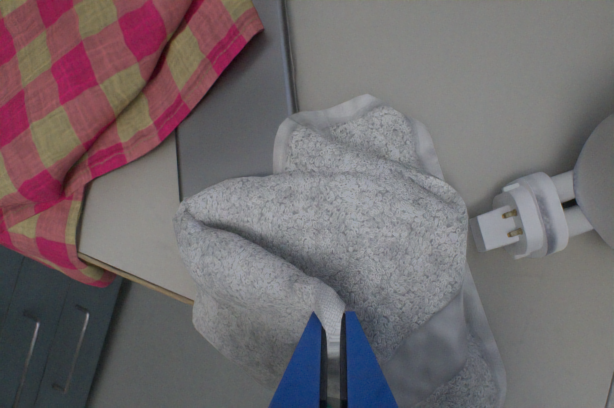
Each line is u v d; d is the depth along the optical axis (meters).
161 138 0.228
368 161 0.194
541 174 0.194
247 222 0.194
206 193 0.193
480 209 0.223
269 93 0.225
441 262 0.174
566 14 0.231
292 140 0.205
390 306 0.180
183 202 0.193
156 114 0.232
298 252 0.187
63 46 0.218
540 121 0.226
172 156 0.243
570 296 0.214
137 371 1.133
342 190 0.181
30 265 0.731
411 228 0.174
